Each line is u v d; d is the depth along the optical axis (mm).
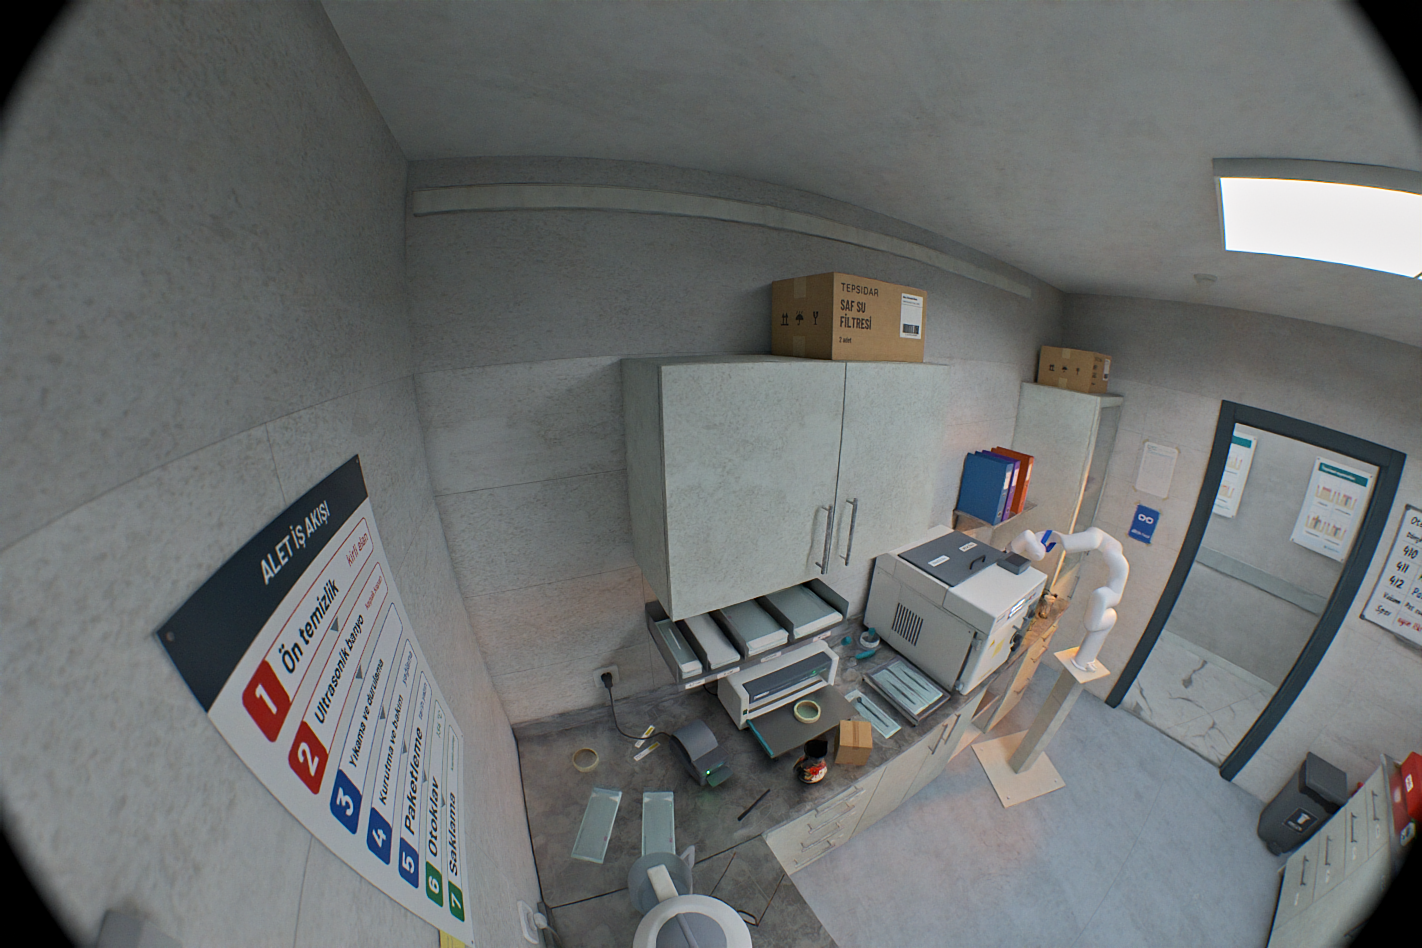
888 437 1021
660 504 829
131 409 101
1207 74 167
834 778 1033
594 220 862
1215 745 1163
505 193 738
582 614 1143
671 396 740
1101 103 345
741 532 896
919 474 1127
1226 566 1731
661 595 936
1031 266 1537
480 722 803
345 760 256
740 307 1088
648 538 965
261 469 243
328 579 333
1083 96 350
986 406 1765
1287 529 1273
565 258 863
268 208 220
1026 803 1395
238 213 179
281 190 234
